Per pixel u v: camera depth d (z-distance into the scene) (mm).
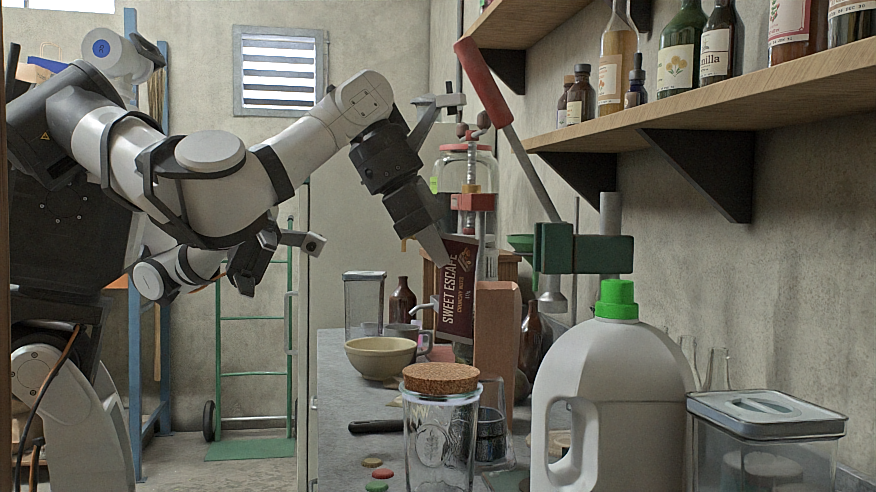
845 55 572
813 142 912
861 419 833
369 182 1029
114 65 1155
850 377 849
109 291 3788
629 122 956
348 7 3895
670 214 1271
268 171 877
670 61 983
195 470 3348
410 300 2051
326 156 968
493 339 1205
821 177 897
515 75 2132
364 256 2433
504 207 2383
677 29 976
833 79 604
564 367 758
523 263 2163
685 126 968
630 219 1431
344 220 2414
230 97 3825
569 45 1781
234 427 3934
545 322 1524
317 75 3880
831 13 659
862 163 832
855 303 841
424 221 997
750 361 1039
